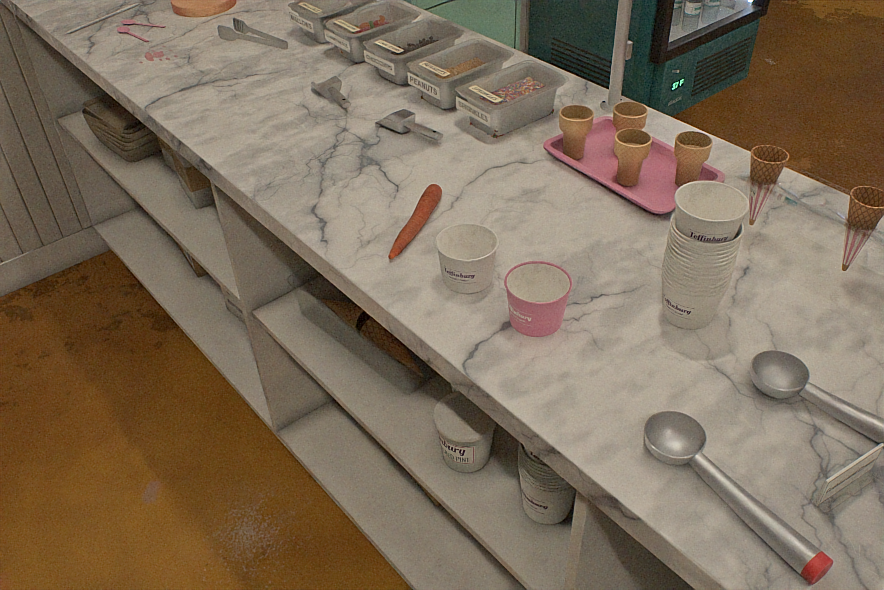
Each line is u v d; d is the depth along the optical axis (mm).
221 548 1812
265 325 1633
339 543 1813
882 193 984
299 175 1302
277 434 1909
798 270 1083
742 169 1277
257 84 1558
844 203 1199
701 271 931
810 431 875
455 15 2549
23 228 2456
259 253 1607
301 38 1720
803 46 3725
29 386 2213
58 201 2487
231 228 1533
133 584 1749
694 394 921
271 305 1678
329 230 1185
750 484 825
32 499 1926
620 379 942
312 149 1364
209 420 2101
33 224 2472
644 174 1270
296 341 1593
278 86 1549
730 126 3179
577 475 858
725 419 892
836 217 1172
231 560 1788
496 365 966
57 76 2281
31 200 2430
